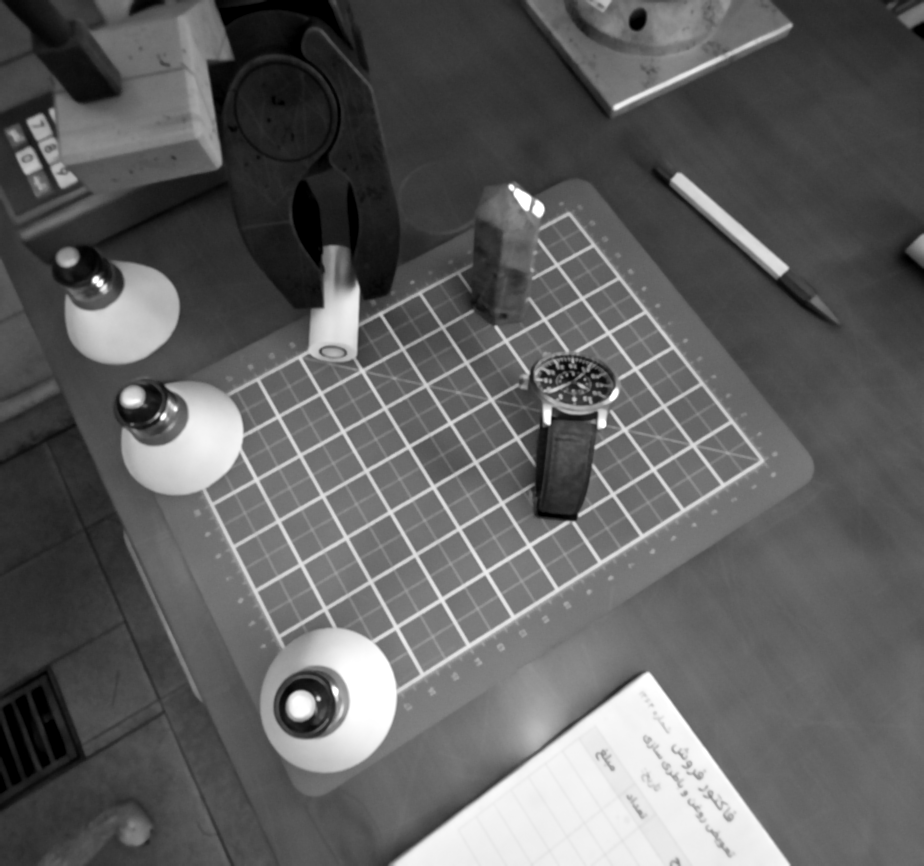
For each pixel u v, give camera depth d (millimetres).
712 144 412
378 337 370
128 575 1041
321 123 269
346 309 351
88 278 330
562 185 400
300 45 260
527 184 404
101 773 955
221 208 402
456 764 307
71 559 1049
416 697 313
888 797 301
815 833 297
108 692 988
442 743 310
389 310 376
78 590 1035
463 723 312
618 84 414
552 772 299
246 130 267
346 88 261
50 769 958
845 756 306
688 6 408
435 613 325
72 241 380
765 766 305
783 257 387
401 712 311
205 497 344
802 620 325
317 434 353
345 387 361
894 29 438
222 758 959
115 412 305
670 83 416
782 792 302
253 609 326
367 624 323
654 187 403
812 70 429
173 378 368
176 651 414
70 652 1008
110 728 974
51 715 1067
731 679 317
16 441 1072
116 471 352
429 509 340
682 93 424
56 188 371
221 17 274
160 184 379
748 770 305
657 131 415
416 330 371
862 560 333
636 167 407
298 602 327
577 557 332
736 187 402
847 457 350
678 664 319
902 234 391
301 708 257
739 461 346
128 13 587
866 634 322
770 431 351
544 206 396
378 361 366
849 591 329
